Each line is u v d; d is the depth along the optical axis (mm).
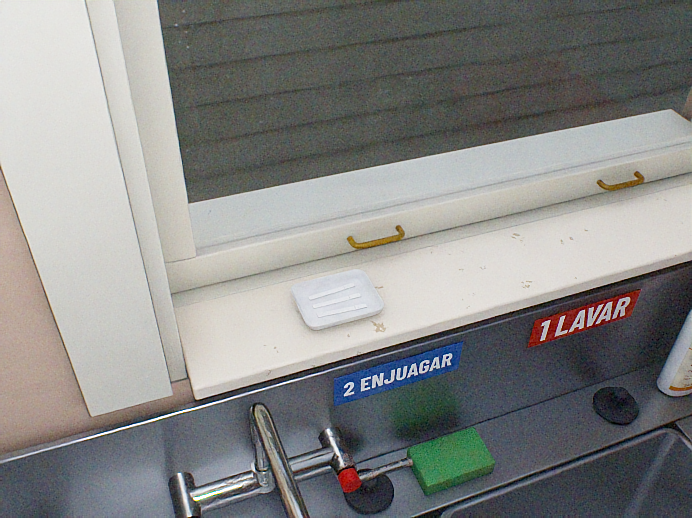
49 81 508
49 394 724
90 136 547
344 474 864
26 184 551
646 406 1077
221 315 834
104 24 517
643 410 1071
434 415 990
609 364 1090
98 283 637
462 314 844
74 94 521
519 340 951
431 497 952
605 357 1071
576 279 896
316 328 811
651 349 1112
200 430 819
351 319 823
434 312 845
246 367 773
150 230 646
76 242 602
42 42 489
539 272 905
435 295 868
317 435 914
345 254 929
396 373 888
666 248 948
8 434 737
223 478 859
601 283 912
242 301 854
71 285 628
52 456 754
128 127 575
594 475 1037
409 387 923
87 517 844
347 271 882
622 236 967
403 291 873
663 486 1096
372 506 931
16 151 532
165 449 818
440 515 957
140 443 795
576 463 997
